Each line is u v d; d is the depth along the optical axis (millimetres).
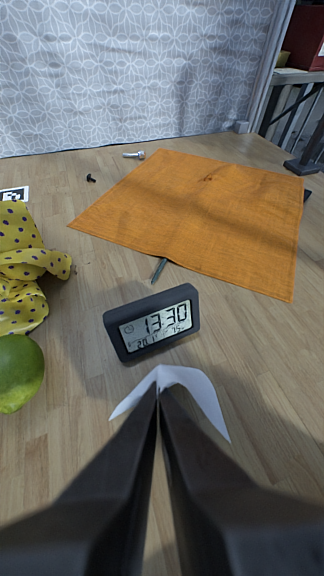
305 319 247
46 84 423
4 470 162
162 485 159
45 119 461
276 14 449
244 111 597
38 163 472
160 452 170
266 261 301
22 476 160
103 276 279
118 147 535
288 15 444
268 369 211
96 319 241
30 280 248
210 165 479
